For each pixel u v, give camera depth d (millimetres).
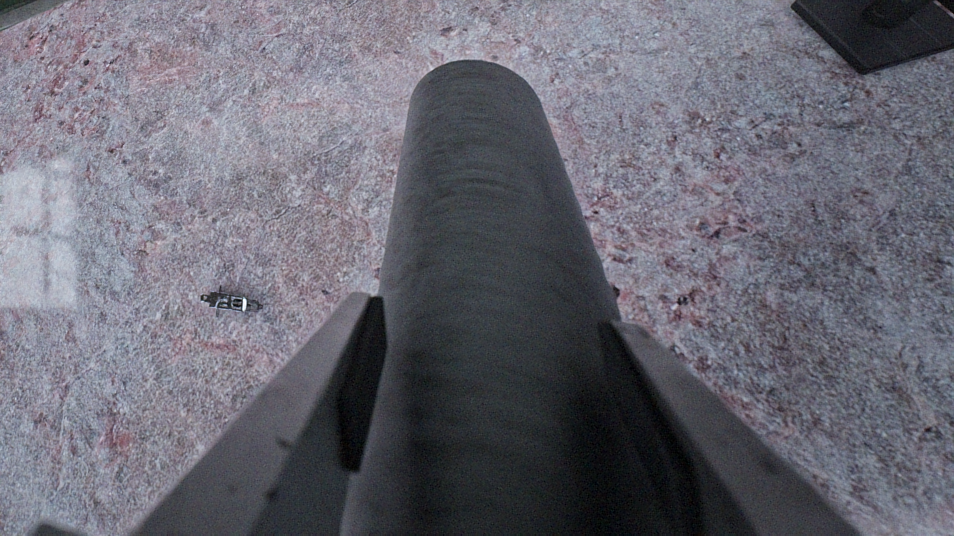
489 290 99
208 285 472
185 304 472
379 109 486
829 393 308
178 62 598
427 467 73
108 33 660
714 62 404
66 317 509
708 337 338
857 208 339
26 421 478
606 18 448
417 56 495
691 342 339
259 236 474
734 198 364
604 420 77
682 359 337
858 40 368
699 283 351
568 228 122
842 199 343
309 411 59
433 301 102
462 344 90
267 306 445
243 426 57
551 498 66
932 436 288
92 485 433
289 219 471
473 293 100
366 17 534
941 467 282
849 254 331
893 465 288
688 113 396
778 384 317
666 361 69
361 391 73
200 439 419
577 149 412
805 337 322
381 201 449
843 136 357
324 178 476
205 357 445
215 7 614
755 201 359
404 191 150
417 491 71
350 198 460
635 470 72
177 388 443
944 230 320
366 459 83
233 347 441
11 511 448
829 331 319
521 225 117
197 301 469
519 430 75
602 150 406
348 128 489
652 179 386
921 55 353
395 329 102
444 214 125
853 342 314
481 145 150
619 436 75
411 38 506
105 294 505
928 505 278
